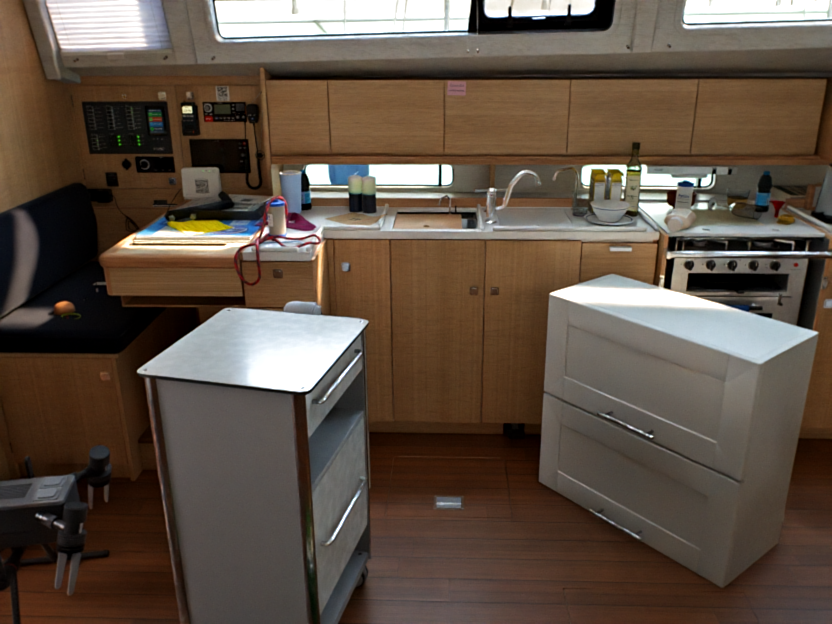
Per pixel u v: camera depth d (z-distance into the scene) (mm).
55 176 3225
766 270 2852
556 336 2625
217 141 3368
